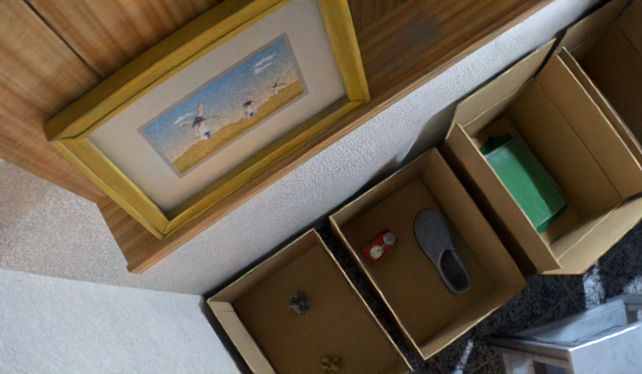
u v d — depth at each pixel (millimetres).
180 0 310
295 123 460
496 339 1433
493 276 1525
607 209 1390
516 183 1545
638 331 919
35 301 571
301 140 470
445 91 1091
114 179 377
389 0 484
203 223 464
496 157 1569
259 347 1535
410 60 496
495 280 1529
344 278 1470
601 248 1123
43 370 497
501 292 1443
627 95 1576
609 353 914
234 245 1146
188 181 438
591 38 1430
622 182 1289
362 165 1228
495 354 1538
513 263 1299
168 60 326
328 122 472
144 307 938
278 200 1041
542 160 1636
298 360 1555
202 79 367
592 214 1511
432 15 505
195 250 987
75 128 324
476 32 500
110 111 331
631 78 1509
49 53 274
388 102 488
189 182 440
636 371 903
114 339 725
